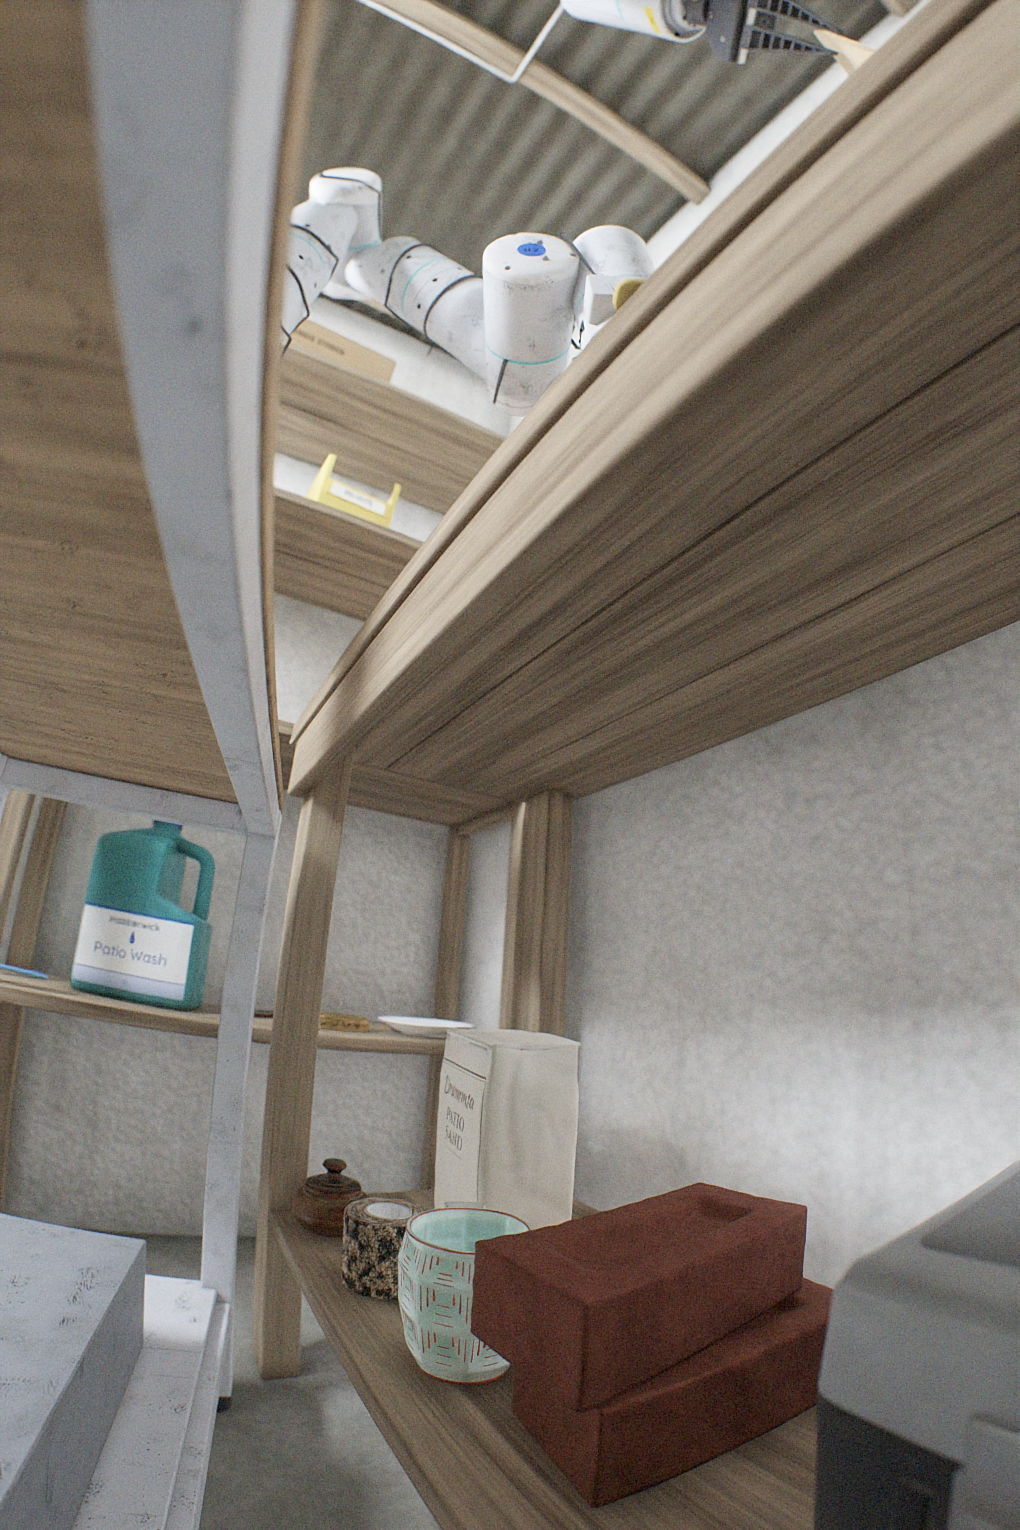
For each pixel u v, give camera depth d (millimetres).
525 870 926
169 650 331
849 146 160
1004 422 275
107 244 118
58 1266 285
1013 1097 358
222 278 108
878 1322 143
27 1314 224
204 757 506
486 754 810
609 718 687
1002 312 217
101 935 712
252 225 108
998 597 422
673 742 740
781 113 935
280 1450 353
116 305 136
